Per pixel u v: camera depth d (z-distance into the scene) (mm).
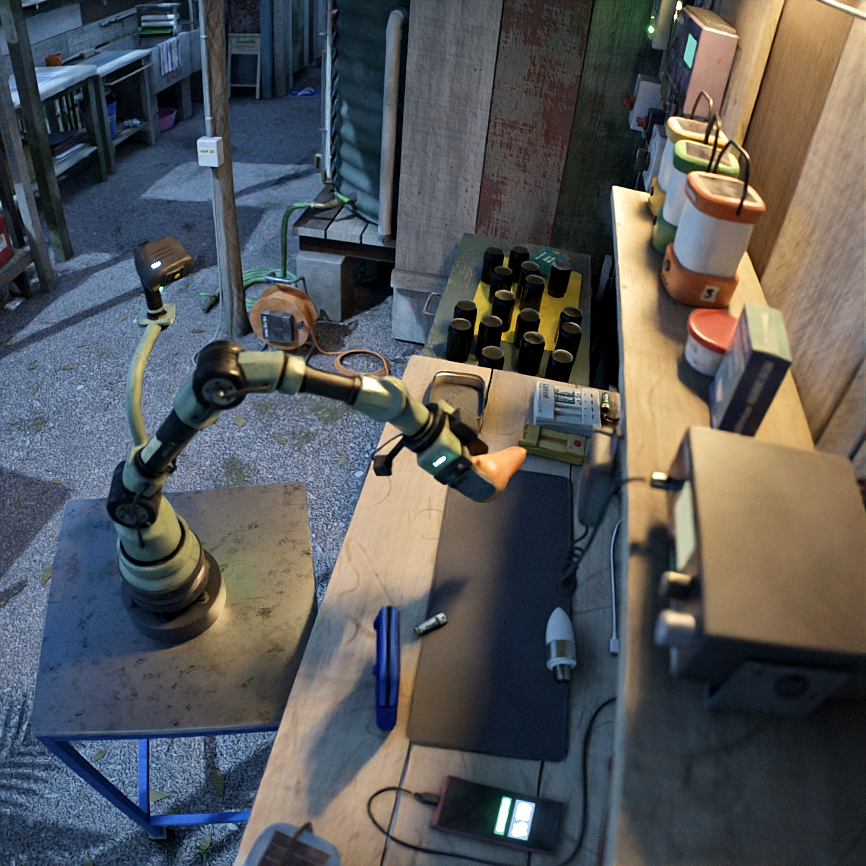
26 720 1623
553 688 938
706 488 478
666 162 963
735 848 366
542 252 2280
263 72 5374
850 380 611
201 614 1028
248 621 1078
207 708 959
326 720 883
